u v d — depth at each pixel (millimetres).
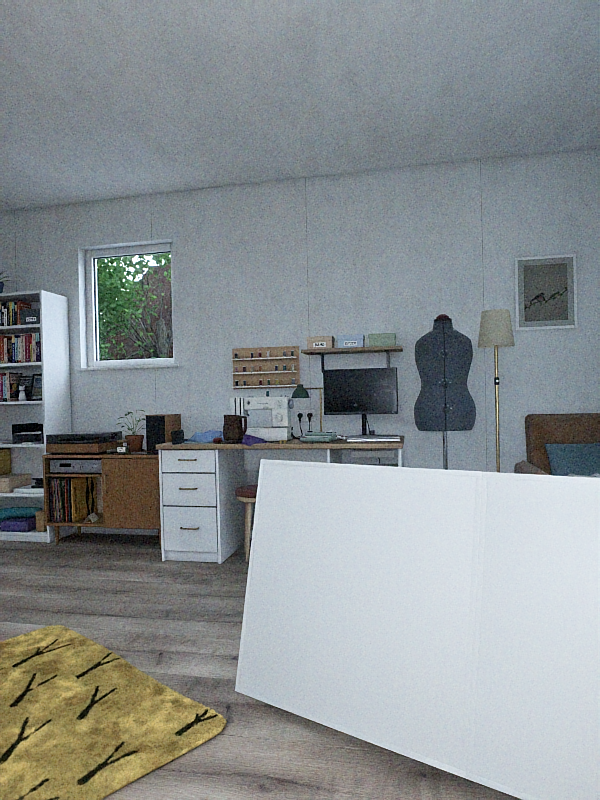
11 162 3516
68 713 1776
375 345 3641
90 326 4372
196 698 1873
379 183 3797
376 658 1531
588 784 1195
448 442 3738
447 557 1472
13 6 2119
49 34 2293
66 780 1454
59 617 2609
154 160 3556
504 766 1297
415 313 3765
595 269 3526
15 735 1655
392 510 1589
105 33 2300
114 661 2124
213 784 1446
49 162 3535
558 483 1350
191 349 4104
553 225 3572
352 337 3668
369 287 3826
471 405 3394
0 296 4073
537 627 1315
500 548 1399
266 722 1724
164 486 3483
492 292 3659
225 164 3647
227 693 1902
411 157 3604
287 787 1429
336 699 1575
